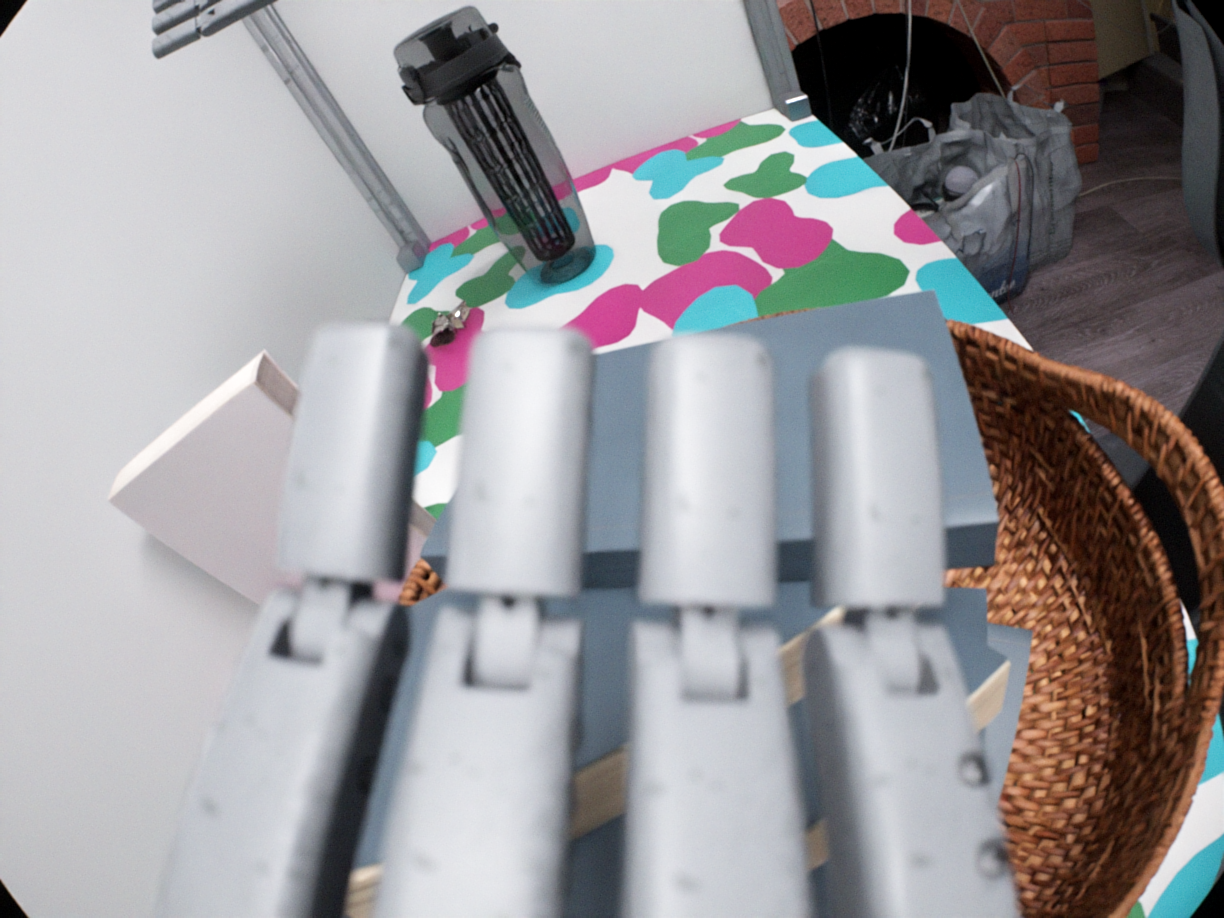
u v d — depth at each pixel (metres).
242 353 0.412
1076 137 1.283
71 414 0.253
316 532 0.056
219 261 0.403
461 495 0.058
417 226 0.712
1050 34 1.039
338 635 0.053
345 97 0.576
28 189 0.220
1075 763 0.176
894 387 0.060
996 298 1.152
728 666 0.055
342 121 0.589
